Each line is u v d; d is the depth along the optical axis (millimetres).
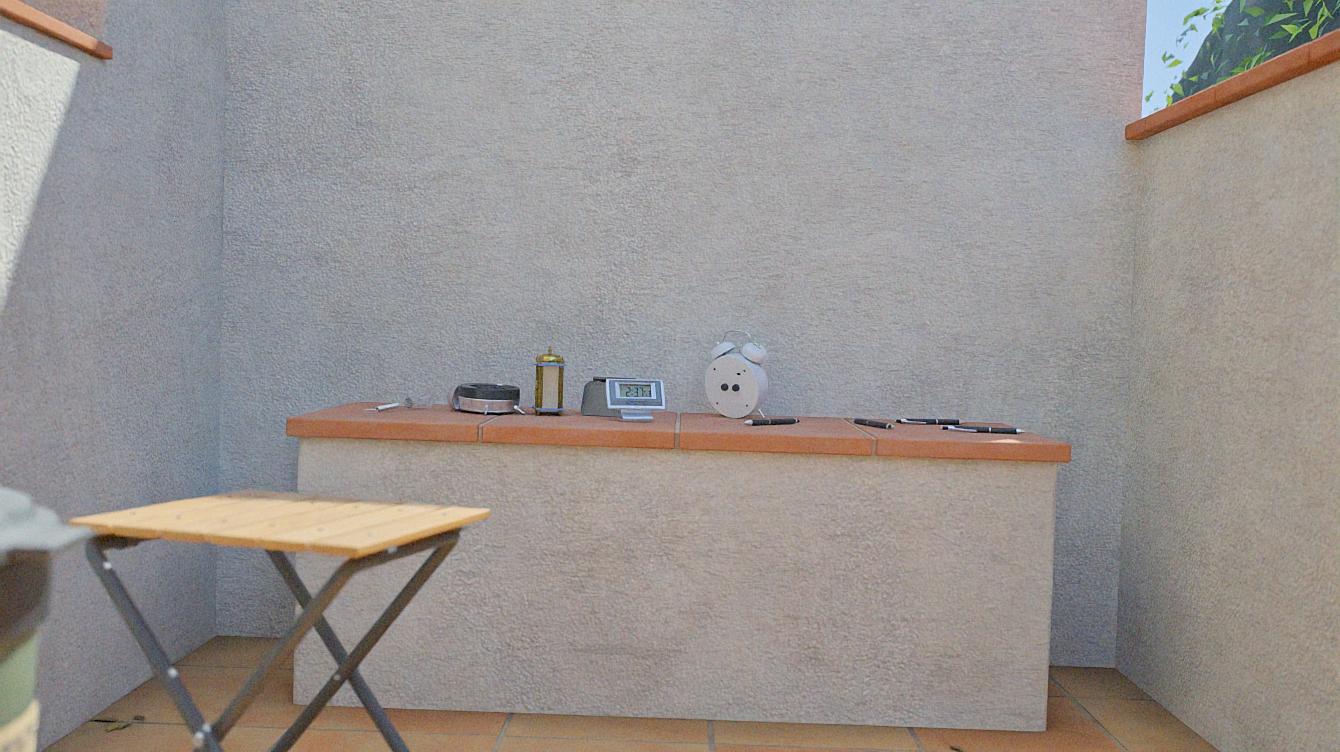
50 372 1816
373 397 2475
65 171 1840
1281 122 1852
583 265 2458
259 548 2491
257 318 2471
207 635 2458
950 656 2057
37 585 917
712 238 2453
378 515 1451
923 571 2052
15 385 1721
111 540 1369
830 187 2442
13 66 1690
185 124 2266
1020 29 2426
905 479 2045
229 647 2415
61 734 1879
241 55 2449
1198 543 2097
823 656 2060
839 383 2459
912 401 2459
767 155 2441
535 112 2443
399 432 2034
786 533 2051
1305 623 1740
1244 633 1920
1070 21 2423
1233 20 3957
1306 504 1747
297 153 2455
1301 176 1786
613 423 2134
